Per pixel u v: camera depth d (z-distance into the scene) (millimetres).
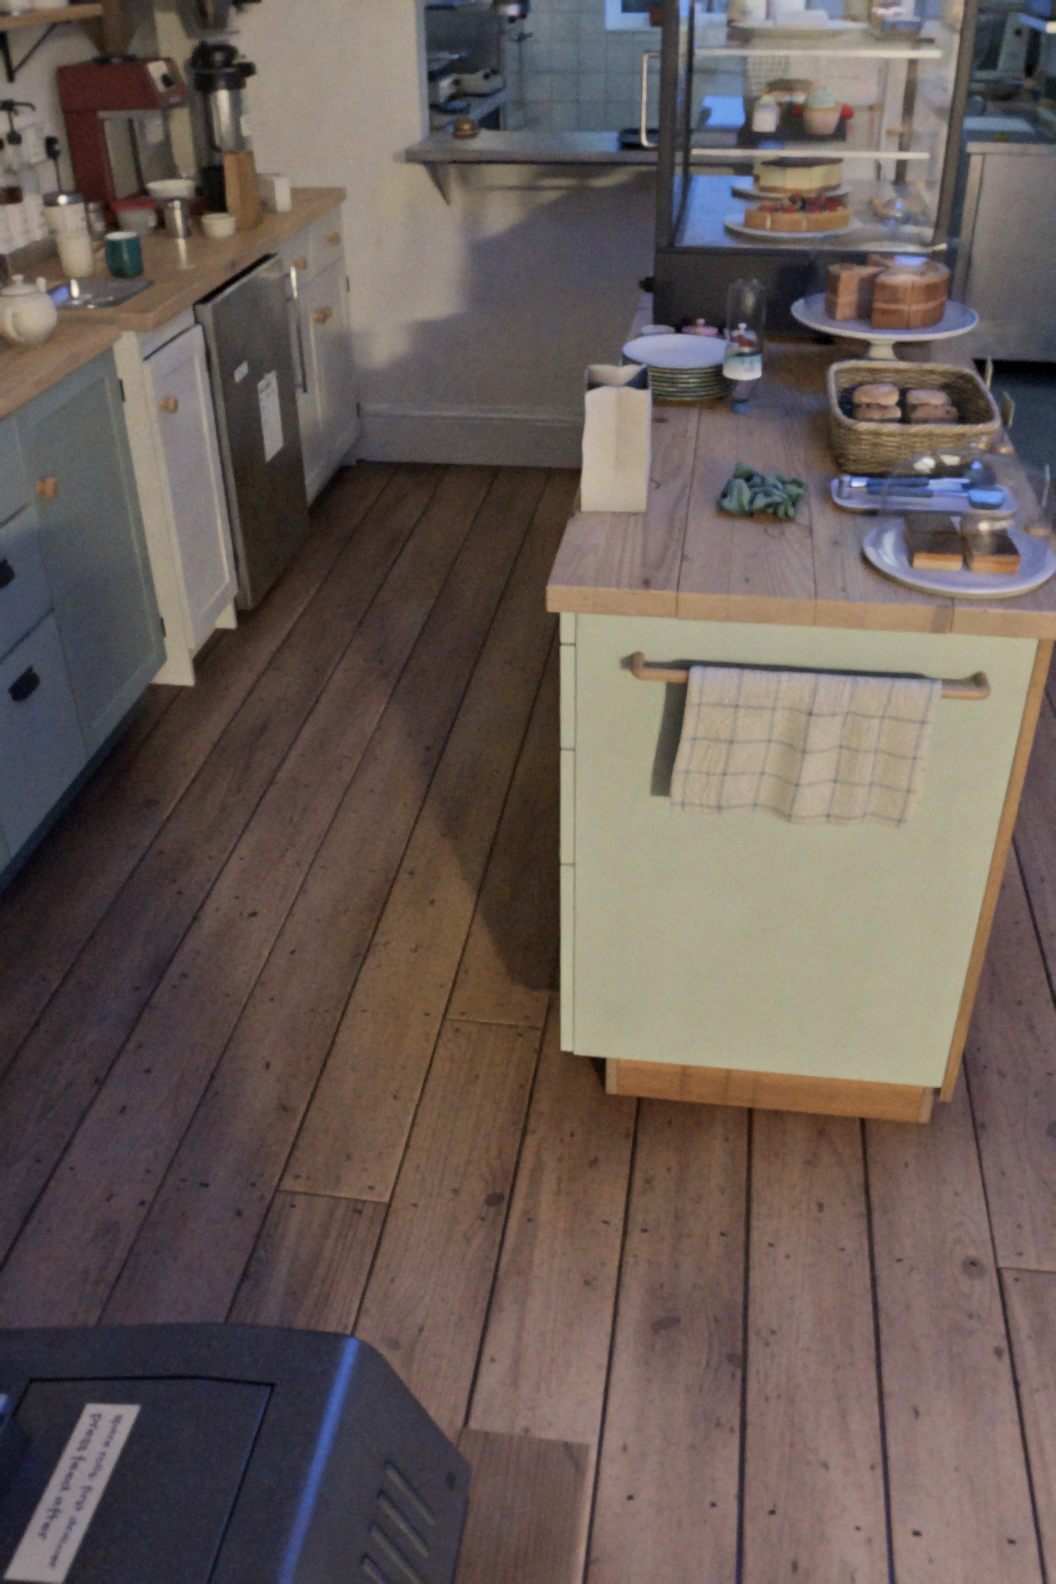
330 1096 2156
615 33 7089
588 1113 2118
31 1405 424
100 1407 415
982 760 1700
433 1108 2132
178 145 4177
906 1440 1649
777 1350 1760
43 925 2530
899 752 1640
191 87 4076
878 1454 1634
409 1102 2144
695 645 1672
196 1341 428
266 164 4172
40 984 2390
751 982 1955
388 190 4164
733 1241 1909
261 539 3582
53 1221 1951
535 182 4088
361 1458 402
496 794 2886
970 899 1819
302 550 4003
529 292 4274
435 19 6459
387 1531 403
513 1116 2116
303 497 3913
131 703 2999
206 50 3743
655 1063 2100
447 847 2724
